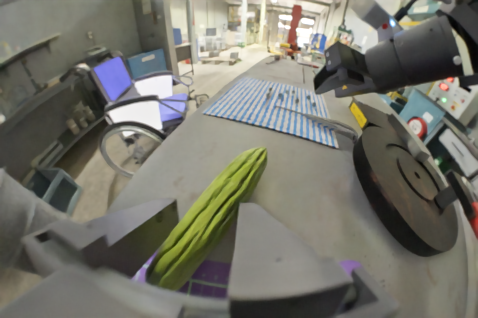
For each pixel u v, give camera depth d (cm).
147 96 59.7
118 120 66.2
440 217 8.7
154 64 184.9
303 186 16.0
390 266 8.7
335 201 14.7
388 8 137.7
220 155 18.7
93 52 97.5
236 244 5.6
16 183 21.3
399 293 6.4
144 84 91.6
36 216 27.5
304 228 12.7
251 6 1049.1
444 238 6.7
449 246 5.7
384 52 7.9
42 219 30.6
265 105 28.0
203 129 22.2
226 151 19.2
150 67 180.2
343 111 31.3
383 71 8.9
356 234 11.8
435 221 8.5
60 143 92.3
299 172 17.4
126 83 76.7
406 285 6.7
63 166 102.1
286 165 18.1
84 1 60.7
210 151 19.1
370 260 9.7
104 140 63.2
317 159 19.1
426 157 15.0
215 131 22.0
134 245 5.5
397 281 7.4
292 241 5.7
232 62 352.0
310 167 18.0
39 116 75.1
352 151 20.9
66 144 97.0
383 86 10.2
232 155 18.8
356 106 29.1
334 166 18.4
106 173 104.0
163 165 17.0
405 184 13.3
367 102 40.9
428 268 6.9
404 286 6.7
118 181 100.2
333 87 16.0
